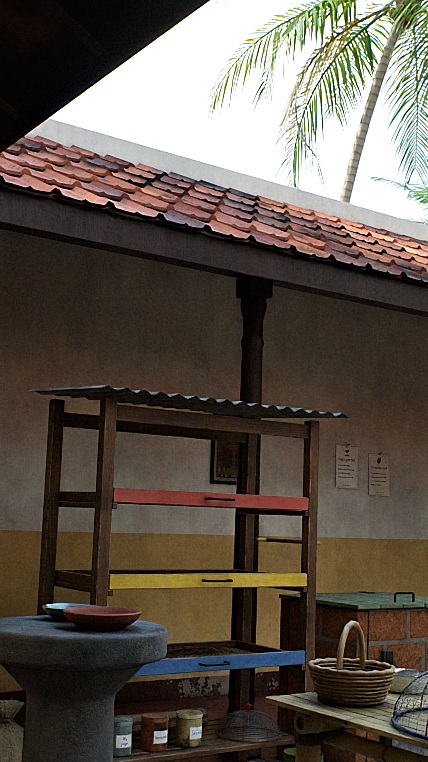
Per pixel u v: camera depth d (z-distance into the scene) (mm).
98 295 5884
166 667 3678
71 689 1649
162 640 1710
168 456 6065
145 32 2190
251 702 4578
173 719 4042
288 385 6673
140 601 5857
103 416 3638
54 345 5685
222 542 6239
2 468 5431
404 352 7353
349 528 6873
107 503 3598
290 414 4257
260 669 6319
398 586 7095
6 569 5392
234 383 6410
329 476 6810
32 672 1636
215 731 4054
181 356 6189
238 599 4493
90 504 3754
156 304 6117
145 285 6083
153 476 5989
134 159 6122
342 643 1927
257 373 4788
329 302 6961
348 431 6952
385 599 4559
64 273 5766
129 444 5913
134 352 5993
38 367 5614
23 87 2723
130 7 2265
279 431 4113
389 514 7109
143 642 1655
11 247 5586
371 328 7177
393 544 7104
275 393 6601
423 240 7587
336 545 6789
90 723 1674
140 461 5946
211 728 4150
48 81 2623
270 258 4336
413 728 1672
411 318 7431
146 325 6060
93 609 1778
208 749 3776
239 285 4879
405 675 2168
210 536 6191
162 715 3757
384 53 19018
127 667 1648
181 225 4139
